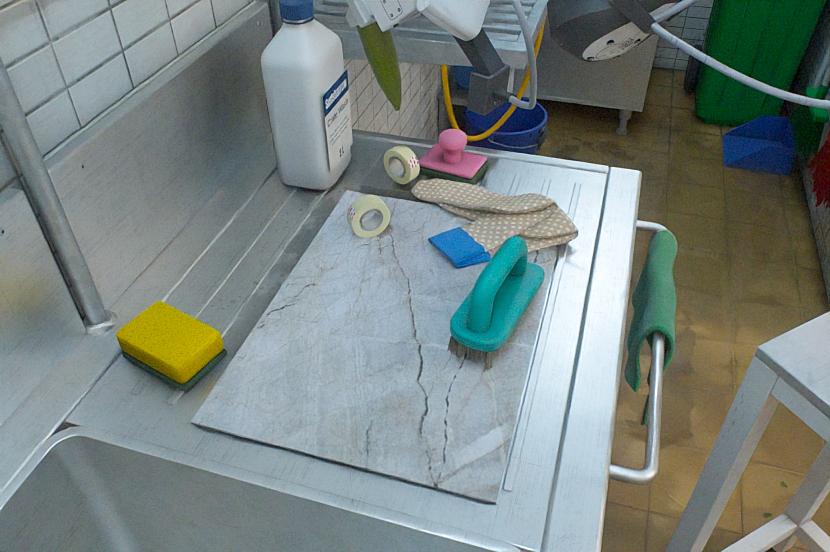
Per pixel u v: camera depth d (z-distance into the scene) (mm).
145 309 839
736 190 2520
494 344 733
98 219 792
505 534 618
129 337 750
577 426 702
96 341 799
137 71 843
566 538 611
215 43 955
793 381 810
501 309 767
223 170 1036
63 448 704
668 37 589
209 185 1006
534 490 652
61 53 723
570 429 699
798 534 1388
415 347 783
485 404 720
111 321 817
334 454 676
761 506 1564
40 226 739
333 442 686
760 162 2591
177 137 910
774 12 2519
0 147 672
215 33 976
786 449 1678
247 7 1047
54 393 741
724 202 2464
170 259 911
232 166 1059
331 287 861
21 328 711
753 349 1927
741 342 1948
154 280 880
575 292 860
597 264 894
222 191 1031
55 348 764
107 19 778
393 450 679
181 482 699
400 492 652
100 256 807
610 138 2812
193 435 703
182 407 730
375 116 1725
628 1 588
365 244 926
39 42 693
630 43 634
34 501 680
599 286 862
